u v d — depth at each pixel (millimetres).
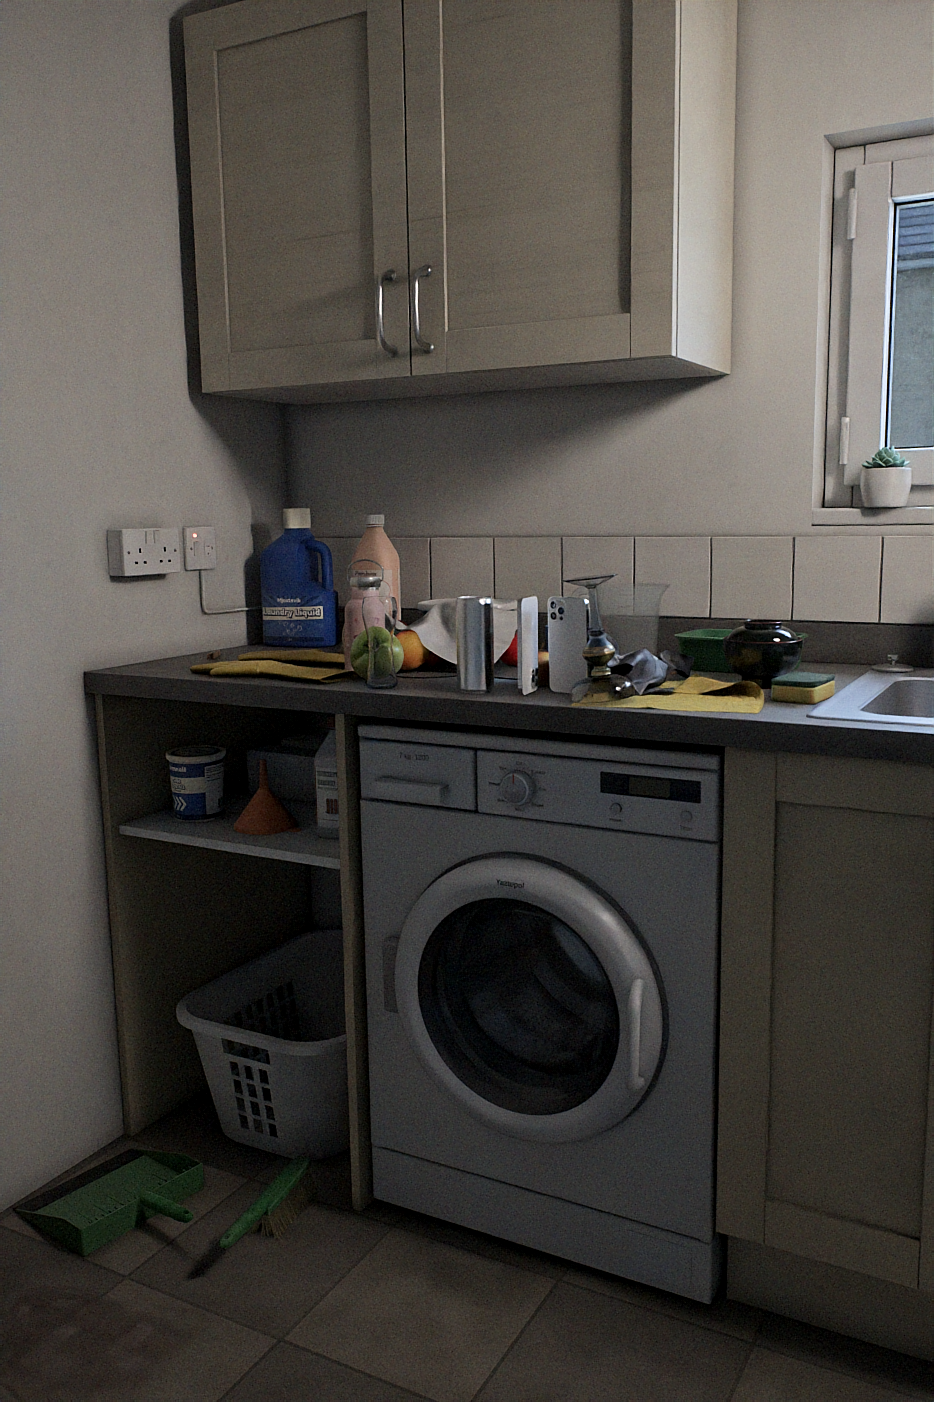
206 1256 1878
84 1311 1750
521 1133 1778
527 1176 1840
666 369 1984
